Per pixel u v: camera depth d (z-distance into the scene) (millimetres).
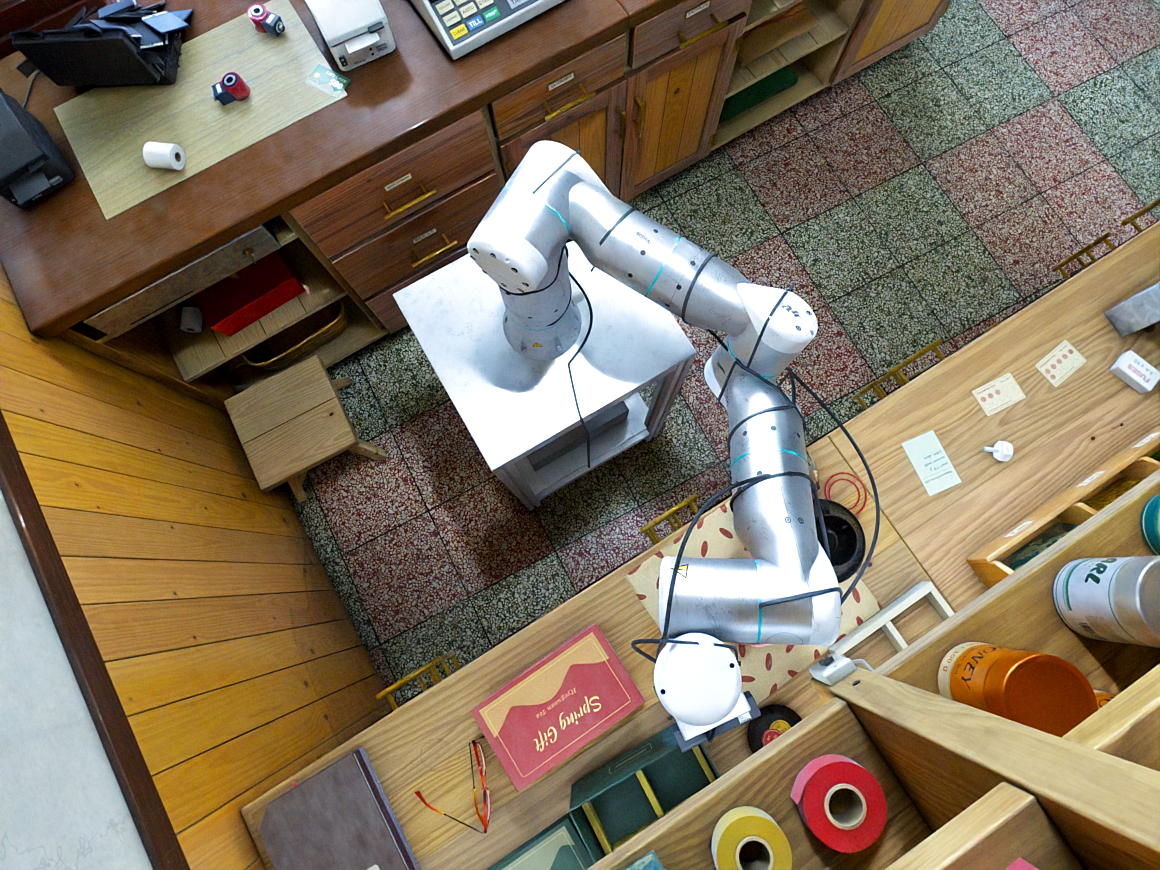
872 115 2410
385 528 2076
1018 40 2480
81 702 929
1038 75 2442
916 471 1195
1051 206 2313
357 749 1078
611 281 1355
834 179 2349
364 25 1333
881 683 659
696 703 723
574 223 963
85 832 822
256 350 2097
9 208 1349
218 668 1253
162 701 1063
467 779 1085
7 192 1292
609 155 1902
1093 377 1233
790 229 2304
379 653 1987
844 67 2236
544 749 979
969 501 1182
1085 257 2265
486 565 2045
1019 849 382
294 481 2000
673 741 1007
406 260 1795
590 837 1002
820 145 2382
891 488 1189
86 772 872
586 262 1366
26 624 916
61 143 1385
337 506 2095
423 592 2028
